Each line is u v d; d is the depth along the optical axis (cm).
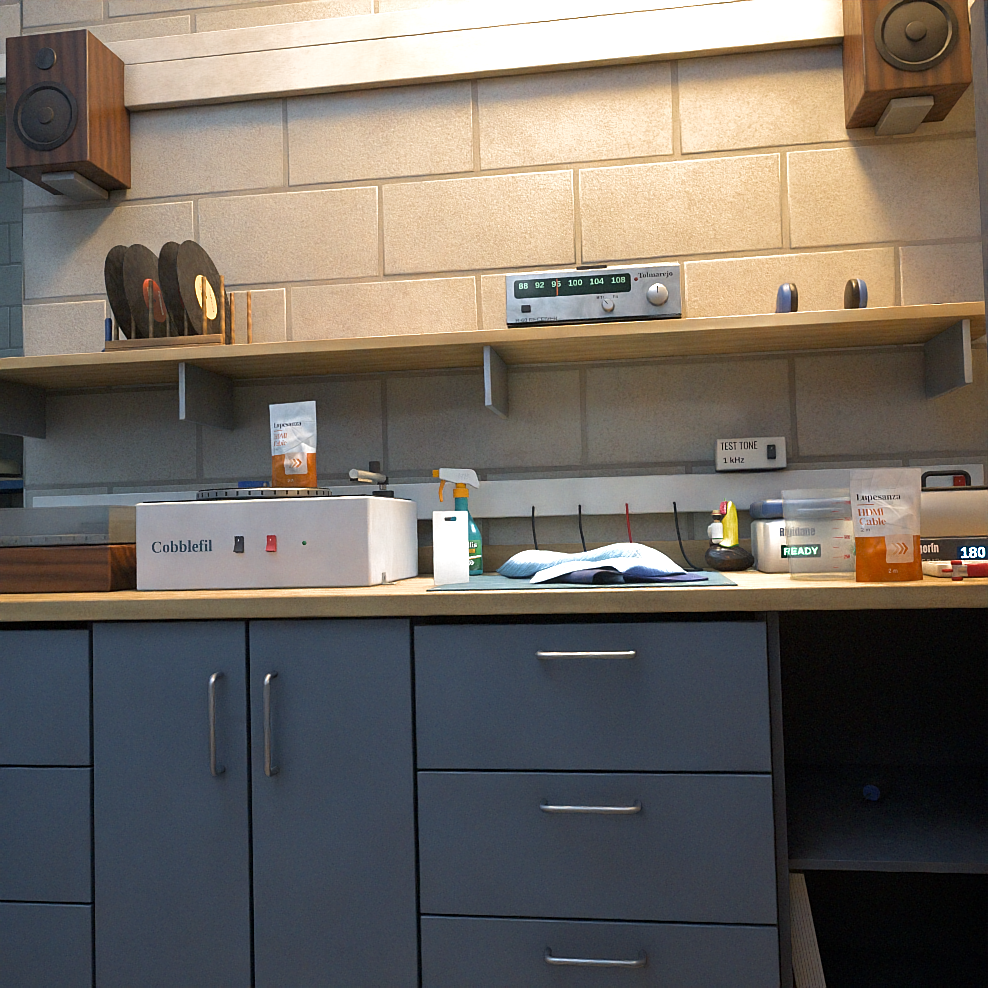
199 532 170.6
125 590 176.7
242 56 221.5
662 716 142.0
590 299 184.7
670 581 151.1
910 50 184.9
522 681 145.2
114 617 153.6
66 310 228.8
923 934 194.2
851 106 197.2
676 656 142.0
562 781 143.7
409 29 215.9
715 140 208.0
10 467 475.0
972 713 194.5
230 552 169.6
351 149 220.0
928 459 199.2
